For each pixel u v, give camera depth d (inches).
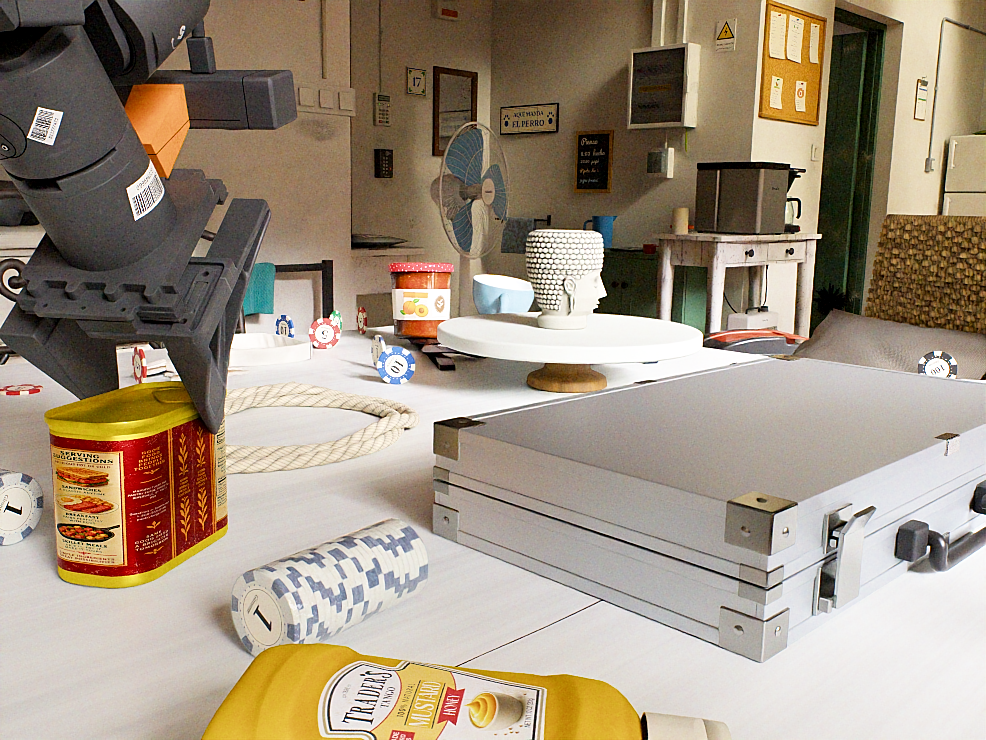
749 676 15.08
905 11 219.40
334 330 47.09
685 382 26.26
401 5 204.25
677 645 16.09
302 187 110.44
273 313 105.12
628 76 197.81
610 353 33.30
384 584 16.26
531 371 42.00
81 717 13.53
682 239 156.13
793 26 183.72
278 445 28.60
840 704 14.29
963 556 19.75
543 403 23.01
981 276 57.60
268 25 104.53
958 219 59.57
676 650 15.91
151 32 16.18
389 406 33.11
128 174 16.37
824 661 15.63
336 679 11.10
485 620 16.91
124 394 20.35
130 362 42.31
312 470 26.03
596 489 17.68
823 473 17.50
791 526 15.54
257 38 103.80
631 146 199.19
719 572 15.98
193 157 100.40
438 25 212.26
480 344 34.49
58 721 13.42
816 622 16.76
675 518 16.46
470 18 218.70
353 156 200.68
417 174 213.77
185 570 18.91
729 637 15.87
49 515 21.99
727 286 186.65
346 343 49.12
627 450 18.86
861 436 20.41
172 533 18.68
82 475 17.55
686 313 179.36
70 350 18.79
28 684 14.41
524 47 217.18
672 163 192.06
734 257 157.03
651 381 26.07
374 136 203.86
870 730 13.59
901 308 63.04
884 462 18.24
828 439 20.09
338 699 10.69
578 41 206.05
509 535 19.51
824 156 233.50
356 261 120.97
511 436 19.81
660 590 16.86
